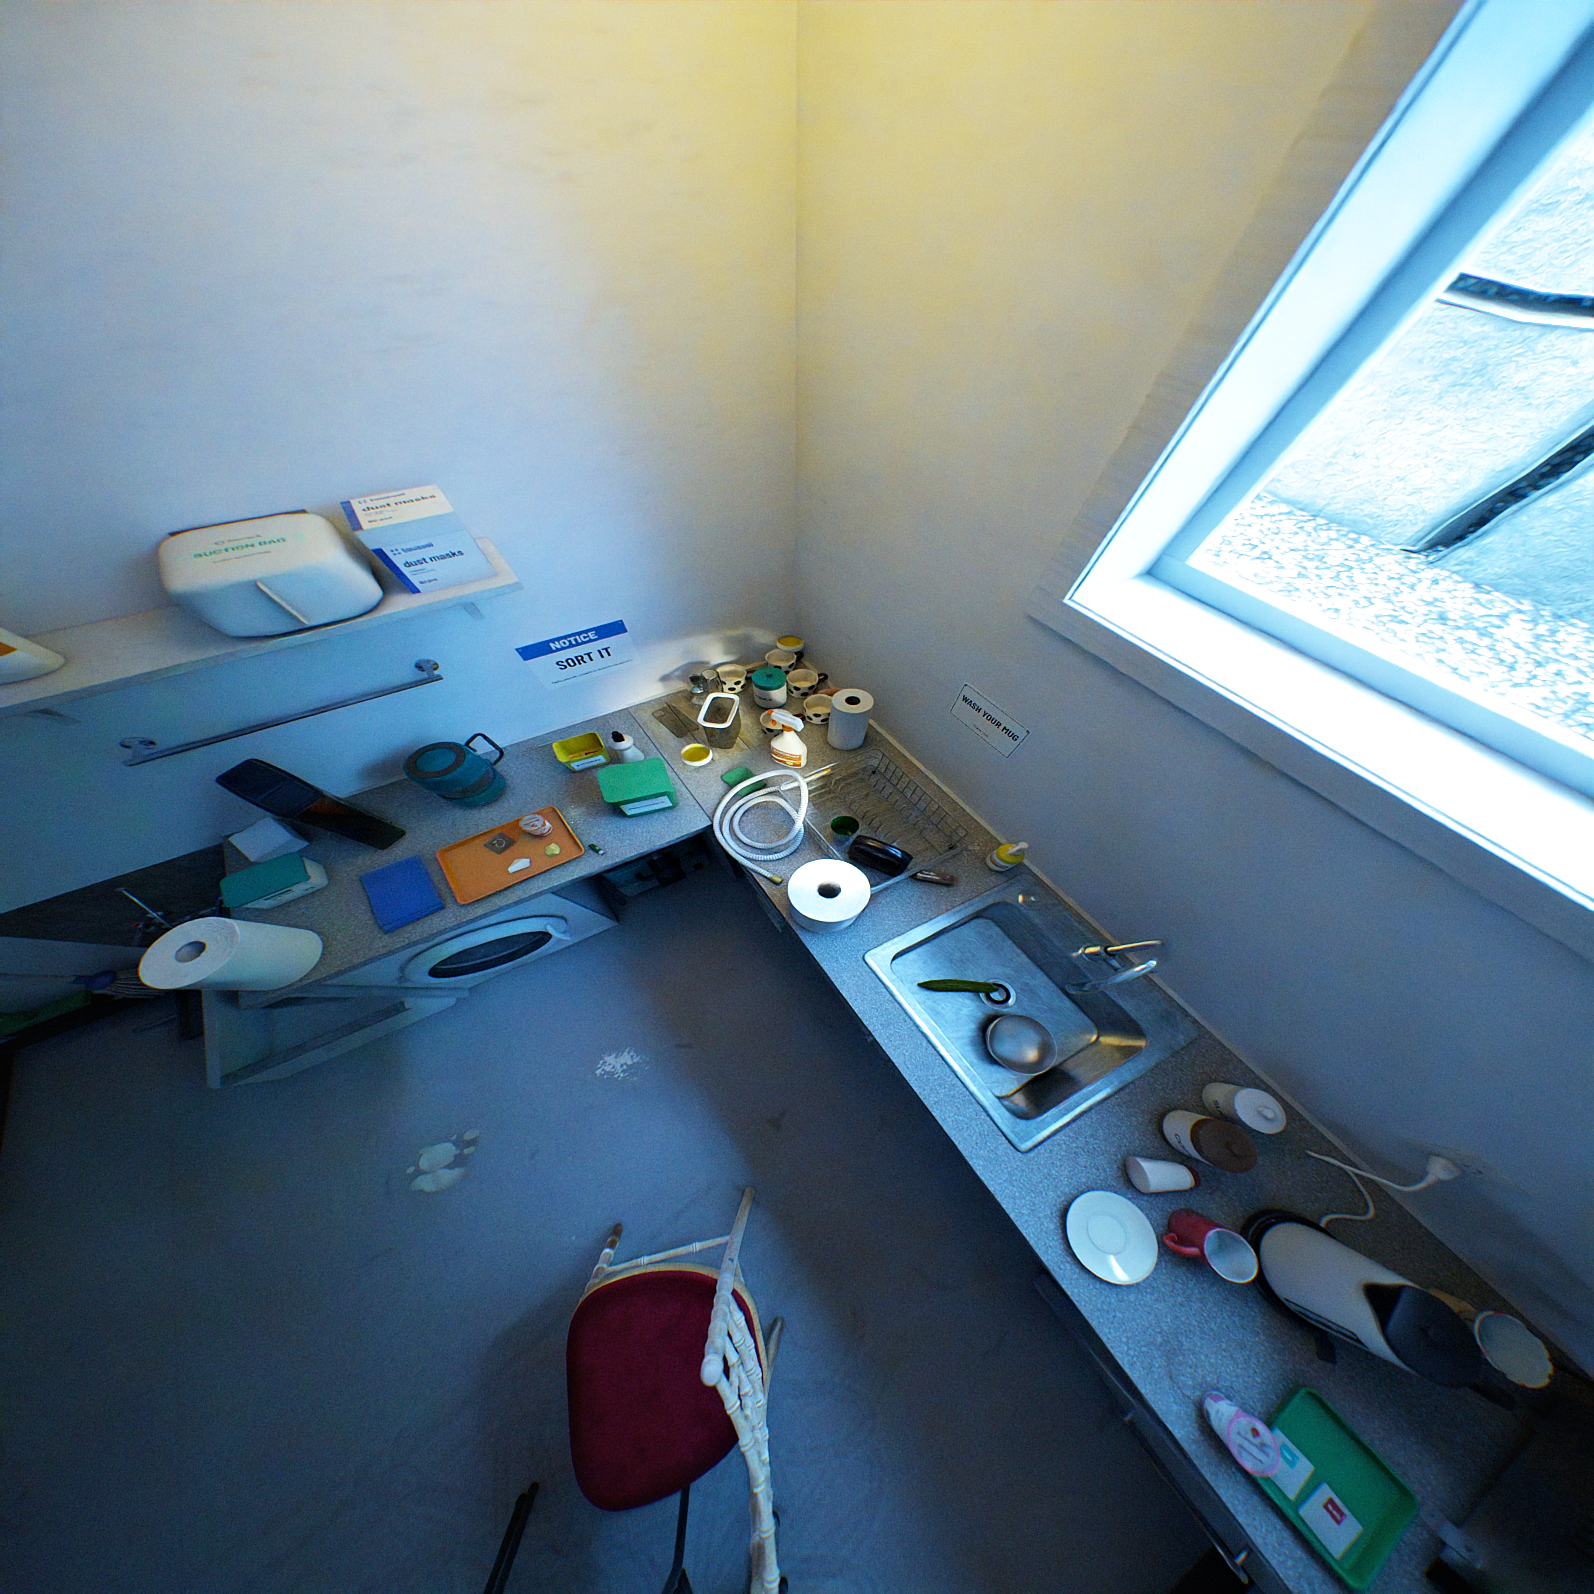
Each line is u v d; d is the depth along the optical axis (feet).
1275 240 1.420
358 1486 4.184
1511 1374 2.496
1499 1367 2.514
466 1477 4.211
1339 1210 3.069
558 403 2.915
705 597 4.666
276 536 2.609
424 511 2.698
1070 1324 4.155
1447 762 2.002
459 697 4.418
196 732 3.653
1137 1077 3.463
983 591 3.080
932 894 4.239
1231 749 2.384
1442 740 2.067
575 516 3.511
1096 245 1.763
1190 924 3.249
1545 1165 2.292
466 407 2.750
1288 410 1.968
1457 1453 2.531
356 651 3.656
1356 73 1.188
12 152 1.677
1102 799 3.256
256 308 2.163
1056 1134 3.286
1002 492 2.598
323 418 2.543
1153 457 1.947
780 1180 5.338
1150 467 1.973
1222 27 1.320
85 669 2.611
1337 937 2.485
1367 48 1.161
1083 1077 3.586
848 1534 4.050
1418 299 1.601
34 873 4.071
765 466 3.810
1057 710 3.138
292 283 2.149
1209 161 1.460
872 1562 3.974
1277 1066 3.336
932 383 2.571
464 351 2.558
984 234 2.017
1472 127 1.289
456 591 3.003
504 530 3.385
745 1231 5.104
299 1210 5.193
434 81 1.895
